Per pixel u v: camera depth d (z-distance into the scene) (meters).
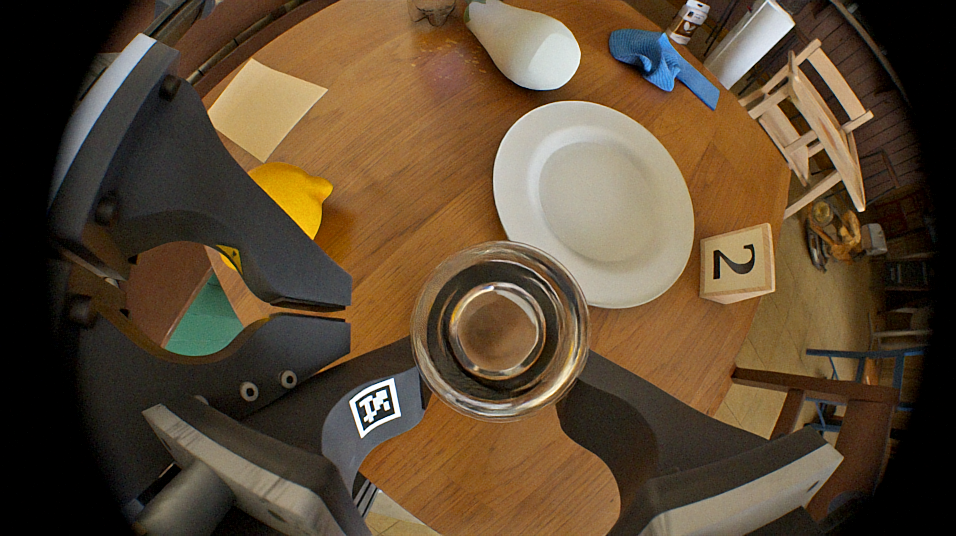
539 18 0.189
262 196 0.054
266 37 0.435
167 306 0.414
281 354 0.053
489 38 0.221
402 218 0.219
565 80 0.225
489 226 0.225
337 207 0.215
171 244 0.445
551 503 0.183
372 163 0.226
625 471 0.056
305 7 0.449
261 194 0.054
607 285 0.207
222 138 0.216
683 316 0.229
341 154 0.225
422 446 0.185
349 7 0.275
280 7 0.409
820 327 1.149
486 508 0.177
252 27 0.418
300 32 0.258
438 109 0.245
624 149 0.246
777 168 0.306
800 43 1.029
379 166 0.226
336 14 0.270
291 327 0.057
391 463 0.179
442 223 0.222
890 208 1.665
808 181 1.447
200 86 0.377
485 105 0.251
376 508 0.376
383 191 0.222
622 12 0.334
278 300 0.061
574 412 0.074
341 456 0.052
